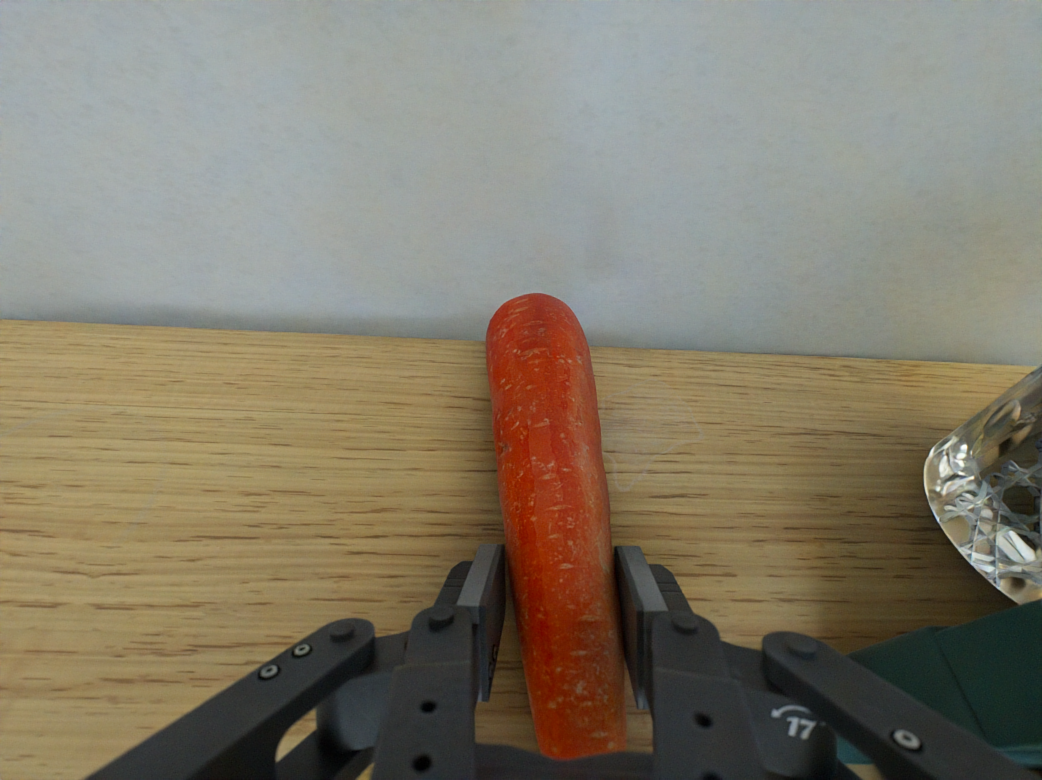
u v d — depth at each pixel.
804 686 0.075
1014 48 0.141
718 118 0.157
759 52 0.143
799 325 0.228
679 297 0.215
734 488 0.172
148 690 0.124
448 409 0.189
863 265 0.201
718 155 0.167
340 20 0.138
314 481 0.165
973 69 0.146
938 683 0.103
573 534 0.123
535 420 0.141
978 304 0.216
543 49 0.143
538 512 0.127
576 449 0.136
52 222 0.190
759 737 0.081
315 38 0.142
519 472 0.136
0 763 0.113
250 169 0.173
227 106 0.156
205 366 0.196
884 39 0.140
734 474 0.176
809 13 0.136
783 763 0.079
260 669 0.081
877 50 0.142
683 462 0.178
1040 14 0.135
